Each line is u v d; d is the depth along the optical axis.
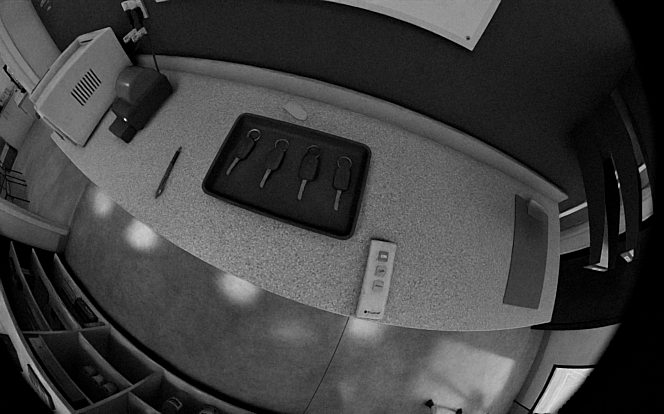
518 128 0.336
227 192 0.409
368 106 0.474
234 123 0.450
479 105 0.354
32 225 0.661
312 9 0.326
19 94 0.769
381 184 0.429
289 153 0.450
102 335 0.650
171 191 0.409
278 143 0.460
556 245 0.337
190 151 0.452
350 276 0.350
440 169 0.448
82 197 1.245
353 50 0.381
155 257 1.120
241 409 0.634
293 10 0.338
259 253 0.365
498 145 0.413
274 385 0.810
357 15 0.310
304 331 0.987
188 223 0.382
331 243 0.376
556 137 0.274
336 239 0.380
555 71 0.177
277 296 1.077
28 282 0.429
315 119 0.496
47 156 1.411
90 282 0.946
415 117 0.444
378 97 0.469
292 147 0.457
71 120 0.374
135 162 0.436
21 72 0.385
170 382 0.654
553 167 0.341
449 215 0.399
